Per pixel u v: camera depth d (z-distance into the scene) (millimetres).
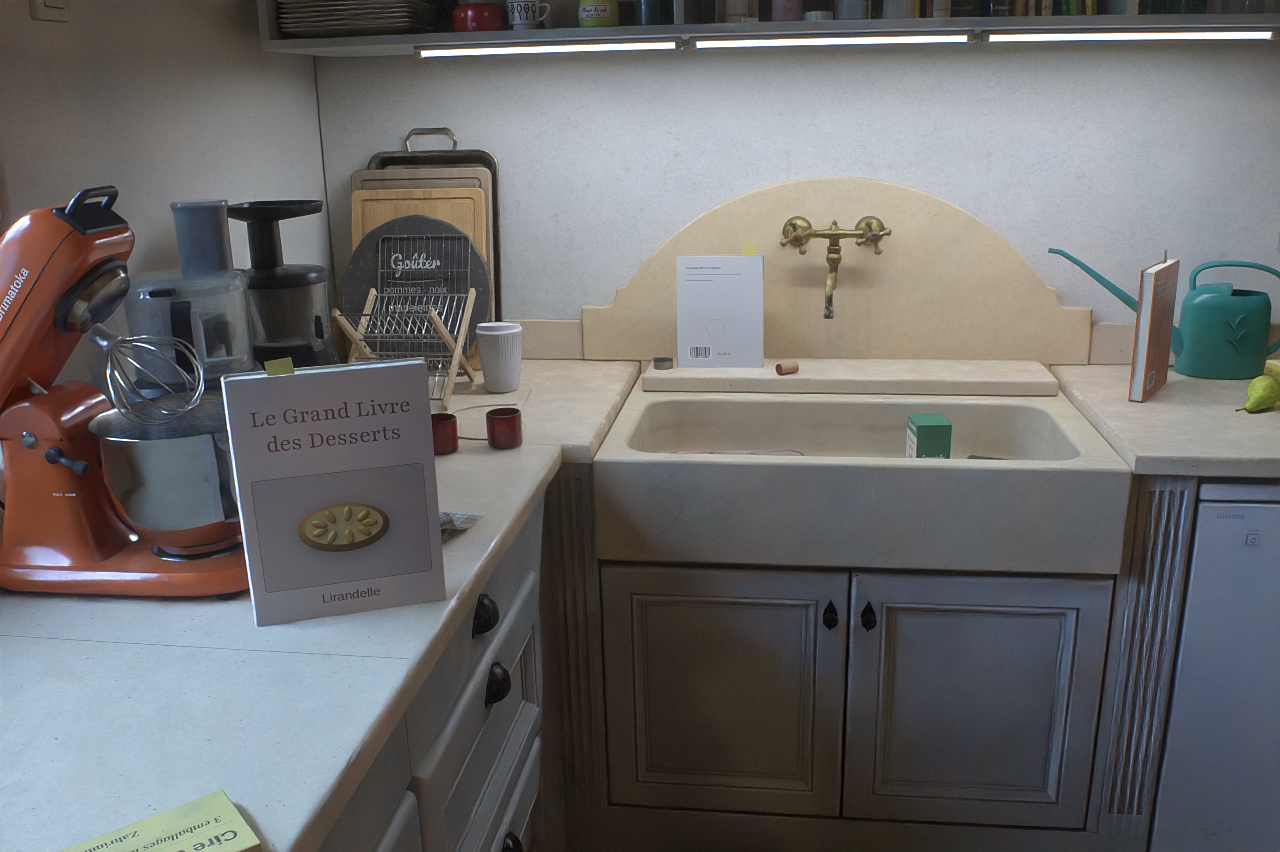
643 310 2358
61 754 957
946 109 2189
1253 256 2190
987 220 2240
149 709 1030
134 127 1693
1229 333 2104
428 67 2299
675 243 2308
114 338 1263
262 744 970
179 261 1831
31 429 1265
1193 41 2091
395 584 1230
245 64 2039
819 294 2299
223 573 1254
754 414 2163
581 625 1935
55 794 899
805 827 1996
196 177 1878
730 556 1827
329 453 1168
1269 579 1751
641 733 1984
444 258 2306
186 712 1024
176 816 850
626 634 1924
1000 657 1861
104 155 1618
